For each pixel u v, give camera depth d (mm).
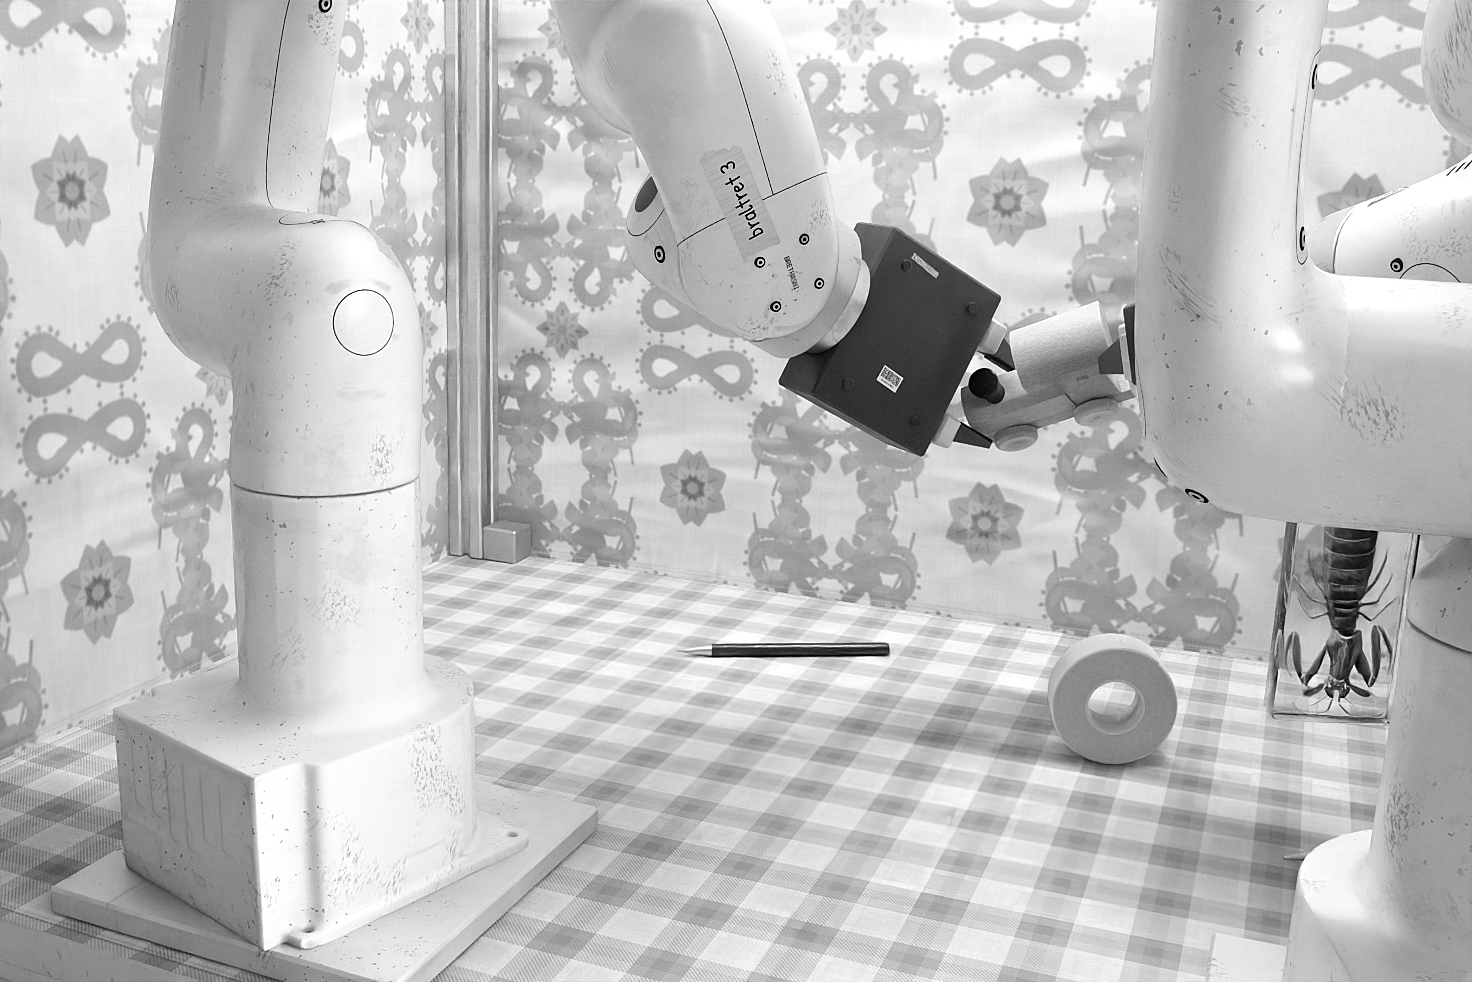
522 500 1176
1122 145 953
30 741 788
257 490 591
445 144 1104
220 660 929
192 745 586
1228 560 982
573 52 665
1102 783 789
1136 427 987
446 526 1169
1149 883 680
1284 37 389
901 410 785
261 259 579
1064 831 731
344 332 574
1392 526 448
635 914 641
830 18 1006
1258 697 921
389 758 598
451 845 638
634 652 970
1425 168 889
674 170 633
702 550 1126
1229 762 820
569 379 1138
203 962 590
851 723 862
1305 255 435
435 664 686
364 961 572
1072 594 1026
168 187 657
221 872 586
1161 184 425
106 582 829
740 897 658
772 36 631
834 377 761
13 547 763
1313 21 395
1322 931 470
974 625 1046
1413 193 568
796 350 746
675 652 972
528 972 593
